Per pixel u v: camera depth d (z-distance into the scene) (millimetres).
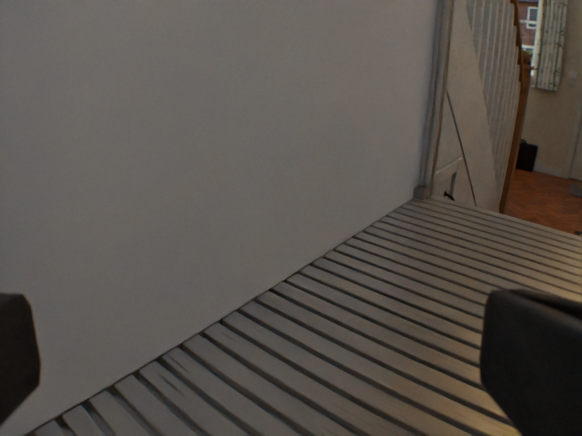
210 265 504
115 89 345
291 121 551
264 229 570
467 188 1784
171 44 375
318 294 610
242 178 507
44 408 361
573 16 3730
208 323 530
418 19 770
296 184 599
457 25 1192
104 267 385
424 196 974
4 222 296
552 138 4327
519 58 2056
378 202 840
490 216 893
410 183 954
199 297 504
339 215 725
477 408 410
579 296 594
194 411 402
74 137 327
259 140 512
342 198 717
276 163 551
